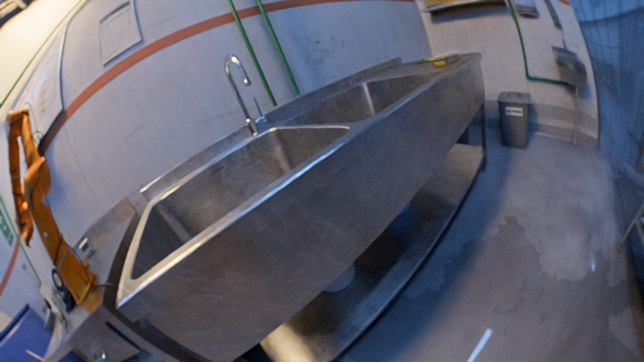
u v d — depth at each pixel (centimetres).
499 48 130.9
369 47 137.8
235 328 36.0
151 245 46.1
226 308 34.3
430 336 68.3
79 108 48.7
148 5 56.6
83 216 56.2
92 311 19.0
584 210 56.0
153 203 66.8
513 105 124.7
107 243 51.3
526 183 107.6
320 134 64.1
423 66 107.4
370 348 74.5
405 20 158.2
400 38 156.9
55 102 33.7
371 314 72.5
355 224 50.8
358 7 125.6
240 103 84.9
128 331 26.1
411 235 99.1
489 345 49.7
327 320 76.7
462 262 91.5
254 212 34.5
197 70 81.0
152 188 72.5
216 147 86.5
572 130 97.2
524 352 32.5
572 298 27.9
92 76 49.8
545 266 59.4
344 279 85.0
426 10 147.2
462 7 133.4
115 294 29.0
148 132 73.7
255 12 89.0
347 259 51.6
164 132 78.1
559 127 112.1
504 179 121.9
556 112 109.1
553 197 84.5
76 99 46.1
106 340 19.8
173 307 28.0
